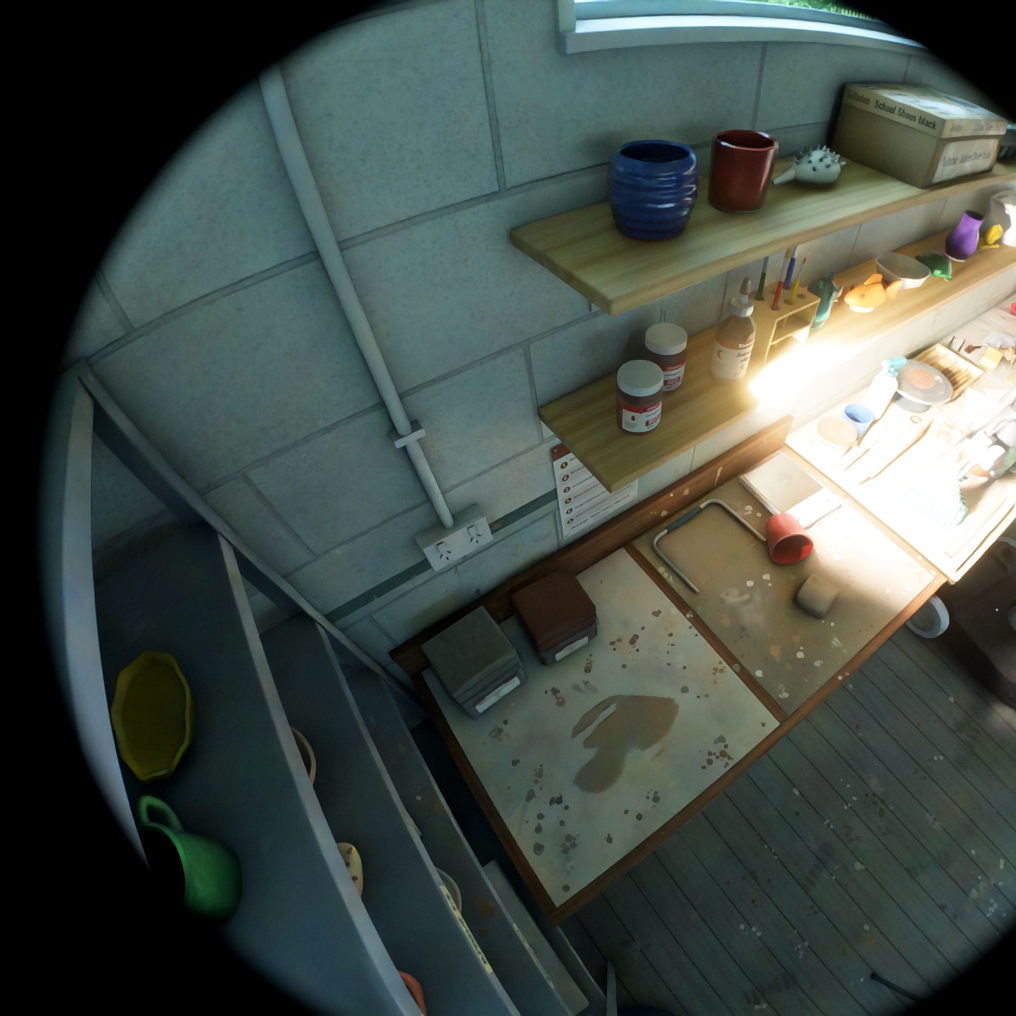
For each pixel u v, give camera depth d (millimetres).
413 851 548
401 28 353
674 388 795
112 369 396
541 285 640
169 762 368
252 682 424
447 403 680
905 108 609
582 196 583
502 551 1008
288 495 620
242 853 342
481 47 404
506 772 970
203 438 502
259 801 366
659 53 501
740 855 1485
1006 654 1671
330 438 605
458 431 726
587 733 1014
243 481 566
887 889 1406
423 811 788
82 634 221
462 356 643
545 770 973
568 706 1046
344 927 318
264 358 490
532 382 748
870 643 1122
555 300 670
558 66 456
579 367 785
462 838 770
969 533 1272
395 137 423
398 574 861
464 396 689
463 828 1112
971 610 1775
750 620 1157
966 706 1734
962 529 1287
